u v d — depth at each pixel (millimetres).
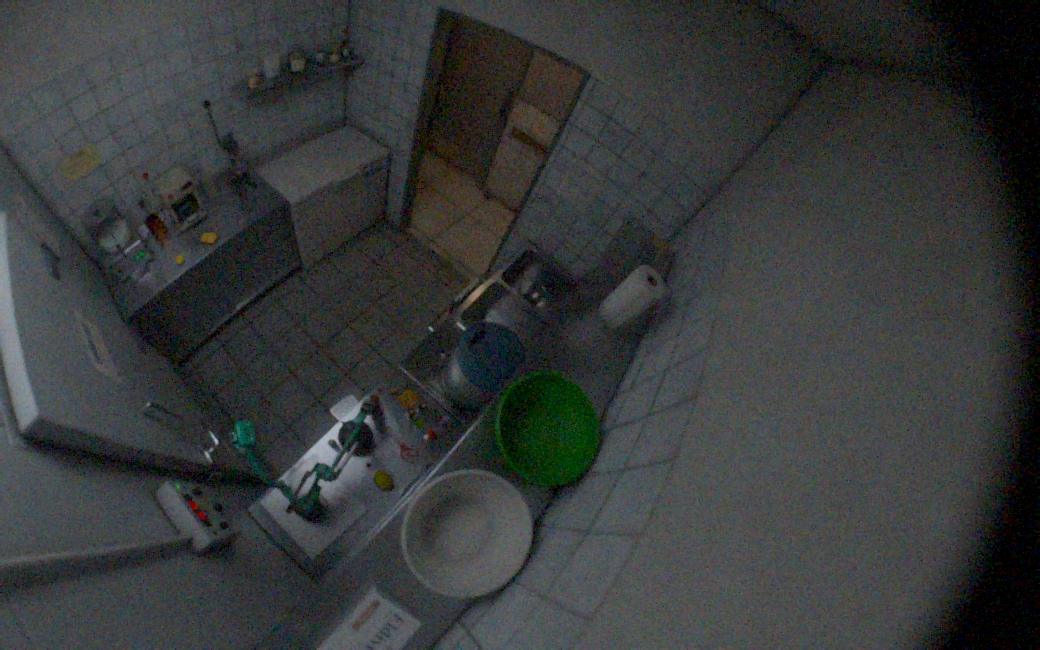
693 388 569
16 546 203
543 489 784
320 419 2379
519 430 842
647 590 307
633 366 966
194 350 2389
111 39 849
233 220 1981
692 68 959
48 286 657
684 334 768
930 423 102
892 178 224
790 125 711
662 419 603
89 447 521
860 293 249
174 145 1615
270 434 2250
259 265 2405
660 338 909
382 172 2735
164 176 1644
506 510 705
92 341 807
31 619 150
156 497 695
